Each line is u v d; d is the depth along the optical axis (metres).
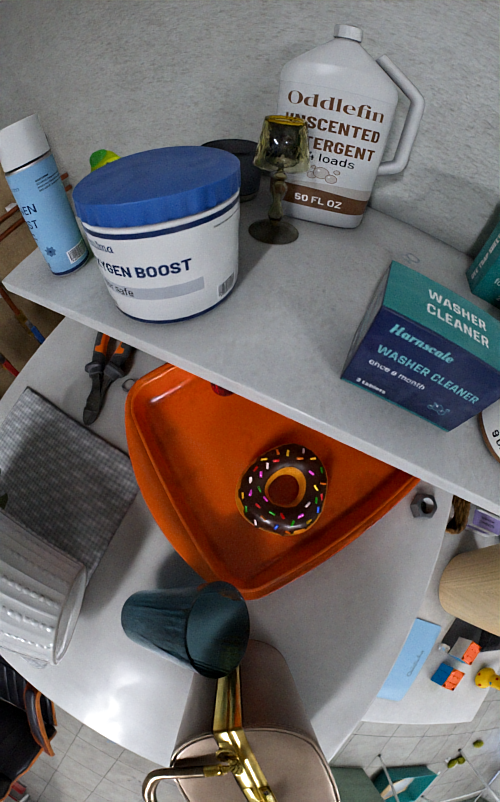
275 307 0.257
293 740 0.091
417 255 0.319
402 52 0.135
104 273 0.204
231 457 0.330
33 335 0.706
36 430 0.337
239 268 0.281
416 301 0.152
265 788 0.067
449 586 0.485
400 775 0.553
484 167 0.215
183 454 0.329
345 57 0.133
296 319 0.252
